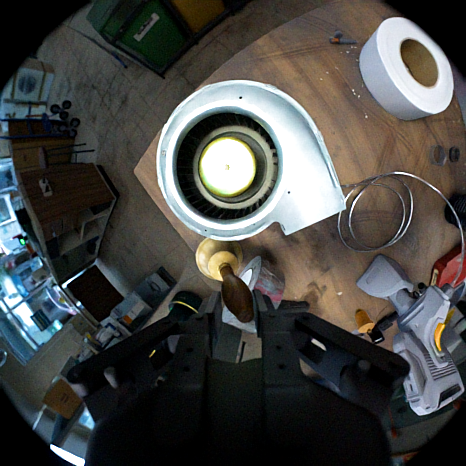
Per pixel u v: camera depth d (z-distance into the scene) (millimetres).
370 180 176
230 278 126
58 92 762
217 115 138
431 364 55
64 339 1694
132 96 823
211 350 69
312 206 150
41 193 560
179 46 528
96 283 1945
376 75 82
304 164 133
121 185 1283
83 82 723
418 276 212
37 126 614
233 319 187
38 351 1094
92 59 574
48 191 606
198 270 1544
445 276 179
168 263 1617
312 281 287
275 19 384
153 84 761
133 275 1986
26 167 686
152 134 980
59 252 937
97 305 1789
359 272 251
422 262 196
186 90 772
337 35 75
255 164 168
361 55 82
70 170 853
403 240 195
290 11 321
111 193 1228
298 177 140
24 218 470
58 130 803
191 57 627
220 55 605
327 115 153
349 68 104
